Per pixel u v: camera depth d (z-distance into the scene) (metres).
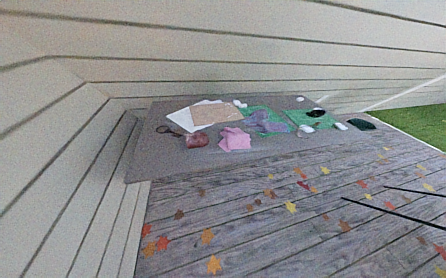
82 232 0.328
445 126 1.503
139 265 0.477
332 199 0.733
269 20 0.364
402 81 0.966
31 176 0.260
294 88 0.757
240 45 0.421
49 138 0.304
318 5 0.351
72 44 0.328
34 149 0.274
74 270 0.294
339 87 0.859
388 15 0.420
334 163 0.945
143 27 0.322
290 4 0.335
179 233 0.559
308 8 0.353
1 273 0.203
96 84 0.460
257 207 0.667
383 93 1.143
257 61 0.502
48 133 0.304
